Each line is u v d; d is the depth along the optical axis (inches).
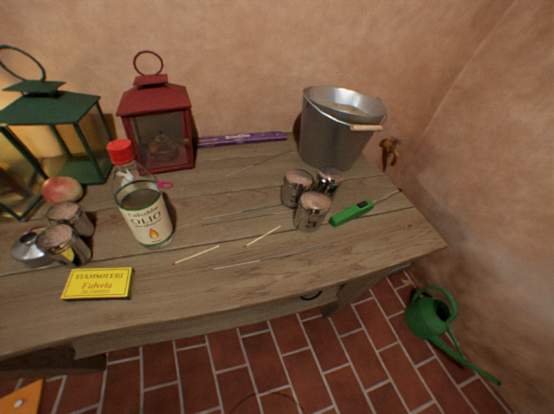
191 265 17.41
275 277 17.50
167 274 16.61
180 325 31.51
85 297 13.65
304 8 21.14
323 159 26.28
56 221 14.72
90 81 20.92
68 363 25.20
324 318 43.06
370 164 30.24
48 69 19.12
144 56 20.80
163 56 21.39
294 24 22.24
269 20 21.34
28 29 16.99
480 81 30.73
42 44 17.80
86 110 17.90
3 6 15.88
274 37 22.92
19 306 13.34
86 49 18.83
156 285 15.87
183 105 19.37
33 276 14.81
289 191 21.05
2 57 17.79
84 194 21.21
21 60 18.21
